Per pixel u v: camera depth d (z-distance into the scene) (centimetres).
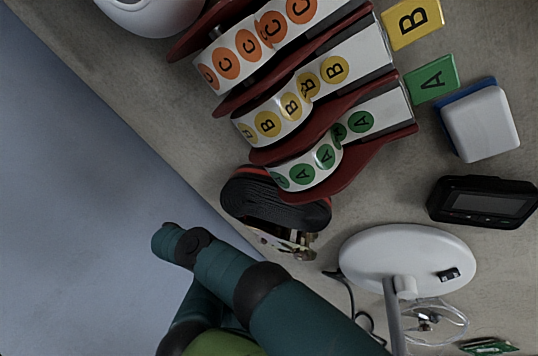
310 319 5.9
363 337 5.7
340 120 17.7
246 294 7.2
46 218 21.4
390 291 30.4
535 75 16.6
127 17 15.5
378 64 14.7
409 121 16.6
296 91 15.2
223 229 38.6
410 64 18.0
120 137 29.6
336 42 14.5
